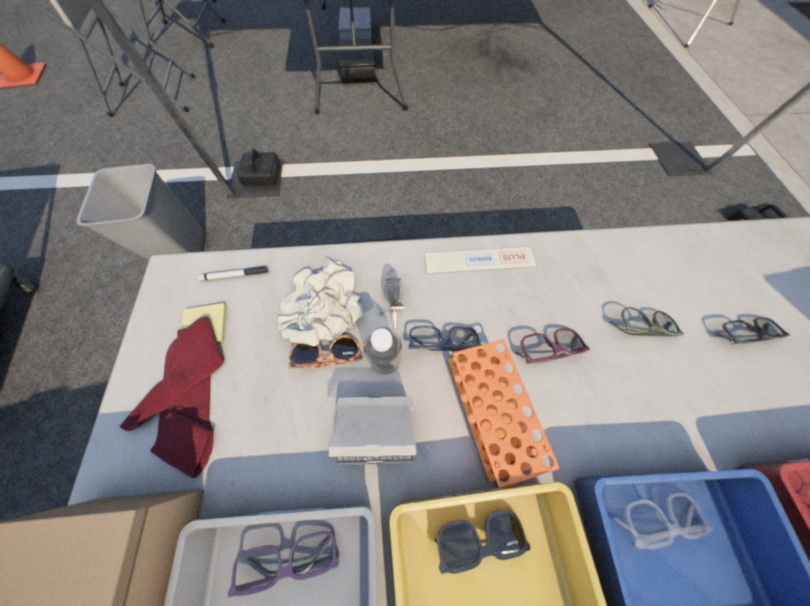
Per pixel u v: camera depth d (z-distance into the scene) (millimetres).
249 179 1630
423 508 375
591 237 648
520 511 430
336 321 532
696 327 561
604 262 621
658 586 397
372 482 445
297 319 549
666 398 504
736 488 423
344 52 2067
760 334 528
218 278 584
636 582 398
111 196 1212
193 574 367
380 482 446
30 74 2067
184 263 604
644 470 458
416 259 617
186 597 354
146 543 334
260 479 445
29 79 2052
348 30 2217
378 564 405
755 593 395
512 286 593
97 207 1143
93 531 312
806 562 358
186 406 484
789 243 649
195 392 494
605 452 468
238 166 1737
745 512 413
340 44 2111
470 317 563
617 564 354
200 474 446
